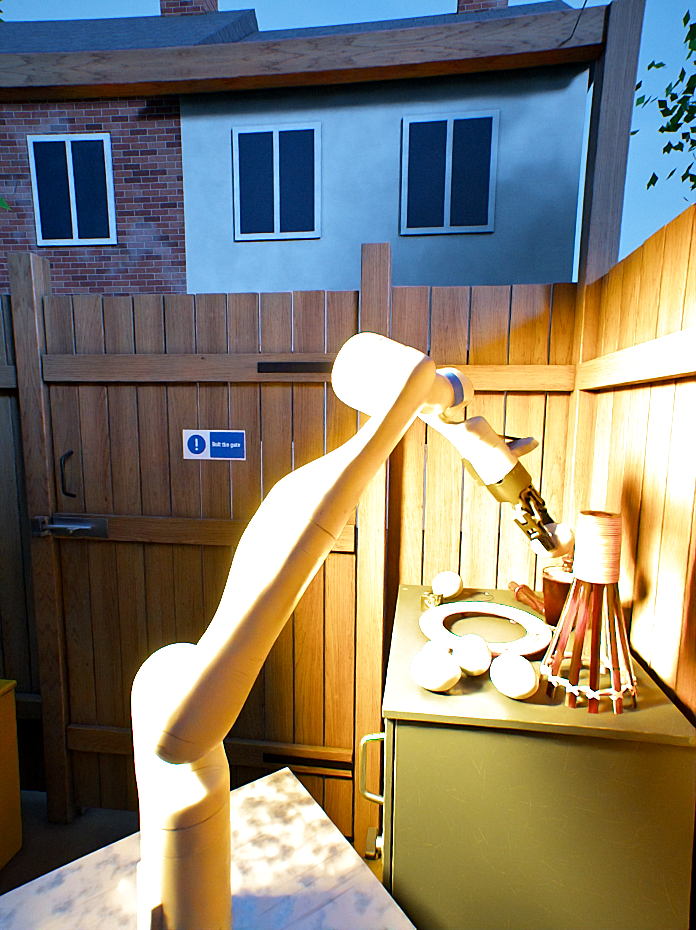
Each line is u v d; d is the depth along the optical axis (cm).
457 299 149.0
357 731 162.0
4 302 167.5
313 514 53.8
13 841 168.5
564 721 73.8
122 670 174.0
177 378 154.5
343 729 164.9
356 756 163.2
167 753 48.6
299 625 162.2
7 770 164.1
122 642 171.4
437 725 76.5
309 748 165.5
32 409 162.3
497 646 93.0
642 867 75.1
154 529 161.9
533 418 150.5
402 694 80.4
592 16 129.6
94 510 166.5
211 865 53.9
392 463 157.7
